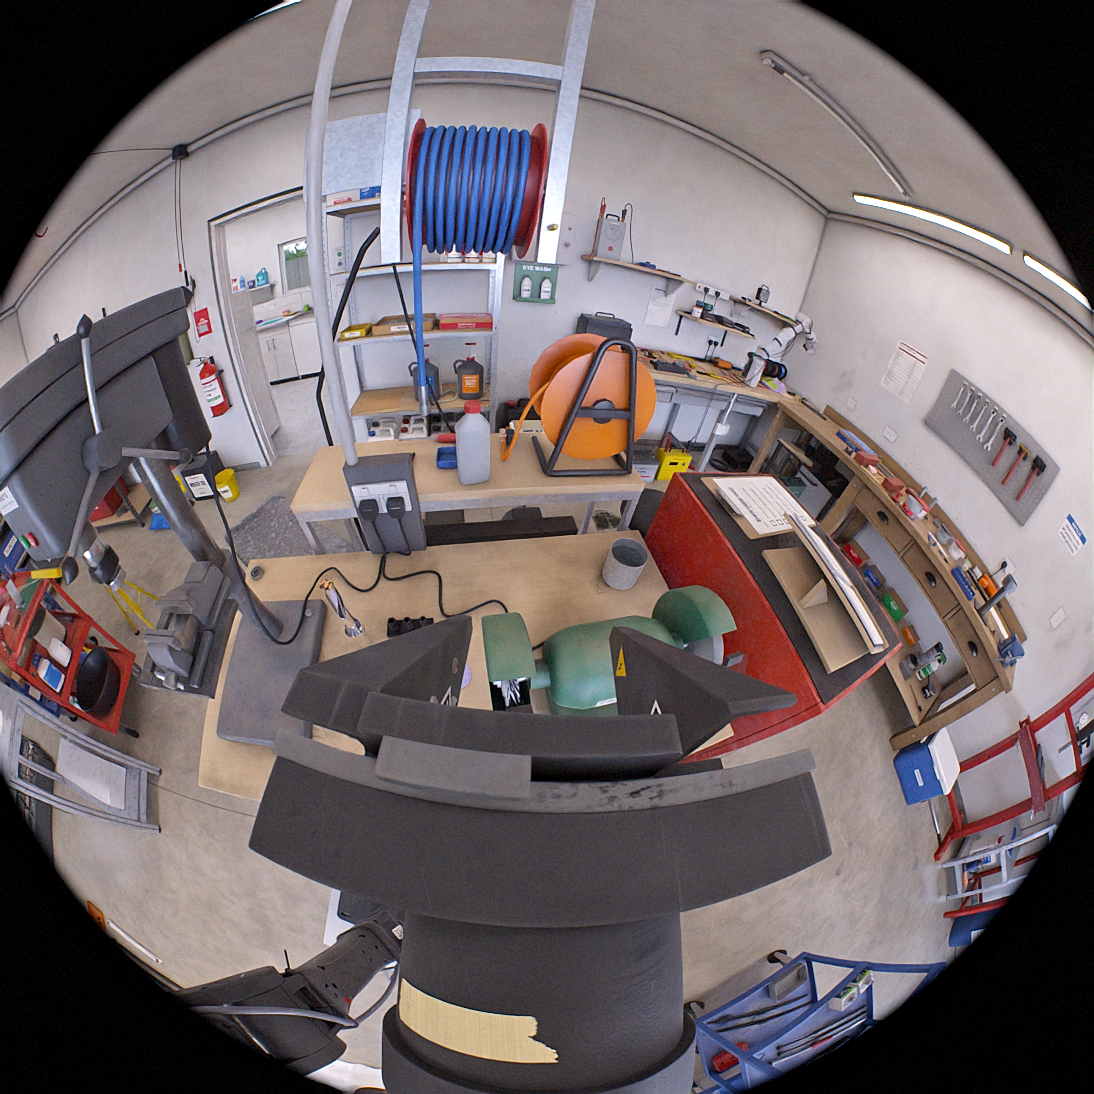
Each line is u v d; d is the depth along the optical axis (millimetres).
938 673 1113
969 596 731
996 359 524
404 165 345
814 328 1952
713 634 427
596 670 412
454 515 995
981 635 621
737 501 762
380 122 259
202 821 566
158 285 820
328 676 51
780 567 602
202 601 296
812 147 589
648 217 1490
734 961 433
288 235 2404
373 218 1222
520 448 876
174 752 711
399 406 1852
